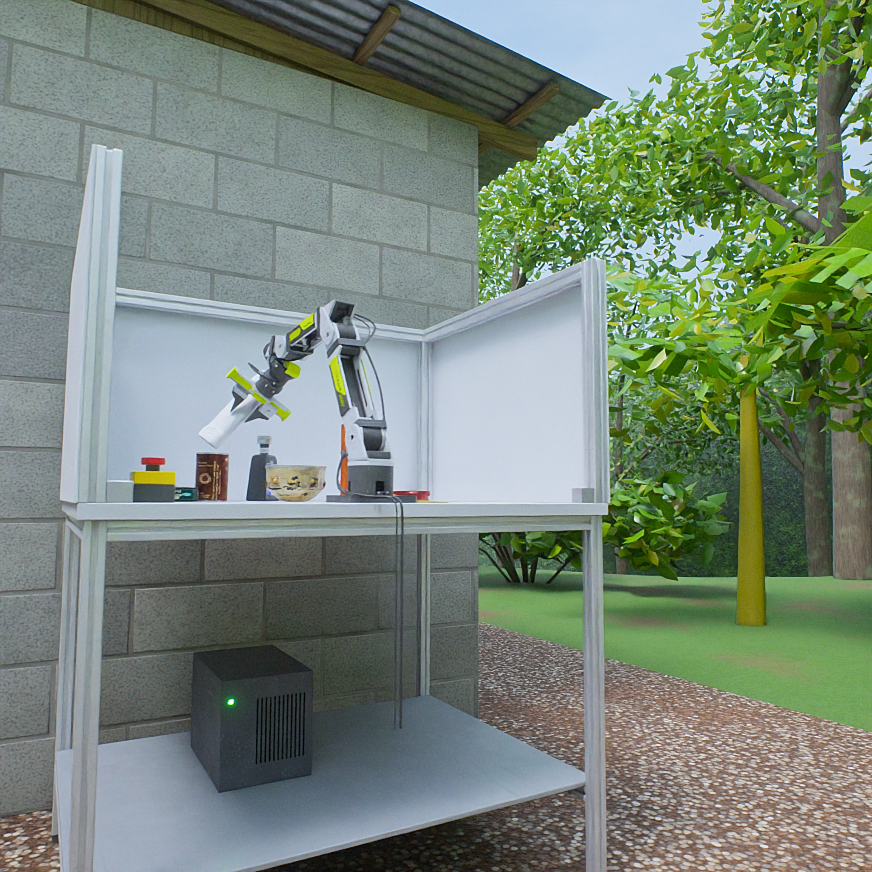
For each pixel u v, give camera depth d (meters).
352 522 1.332
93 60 2.158
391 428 2.367
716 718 2.799
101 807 1.452
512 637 4.439
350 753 1.775
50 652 1.984
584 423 1.672
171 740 1.861
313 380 2.241
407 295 2.644
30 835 1.797
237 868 1.217
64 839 1.313
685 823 1.887
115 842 1.305
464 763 1.711
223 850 1.279
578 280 1.729
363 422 1.436
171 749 1.794
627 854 1.721
